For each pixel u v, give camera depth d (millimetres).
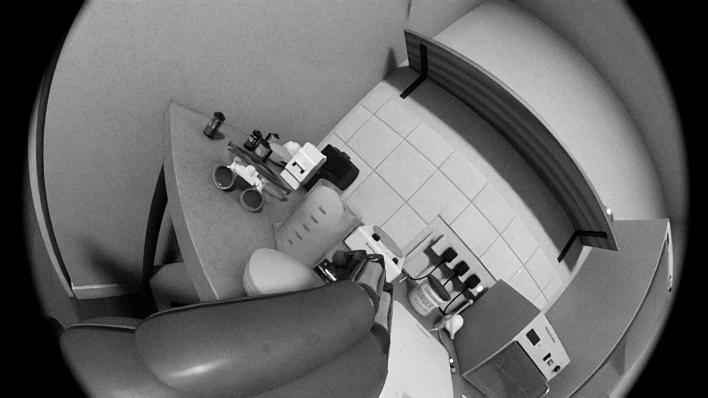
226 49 247
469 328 366
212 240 146
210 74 262
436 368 195
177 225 140
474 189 534
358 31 415
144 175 266
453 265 507
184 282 451
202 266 119
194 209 150
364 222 639
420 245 567
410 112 621
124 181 219
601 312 146
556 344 168
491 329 295
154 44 123
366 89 658
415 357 194
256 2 203
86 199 122
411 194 599
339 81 541
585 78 331
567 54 362
